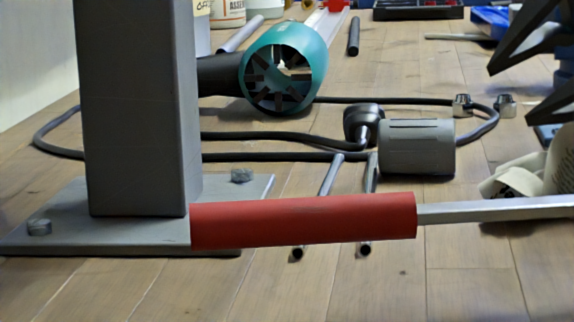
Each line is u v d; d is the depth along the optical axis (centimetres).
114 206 66.7
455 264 58.2
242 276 57.9
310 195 73.3
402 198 49.8
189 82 67.9
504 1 185.9
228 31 170.0
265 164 82.5
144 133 65.5
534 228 63.8
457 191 72.6
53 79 117.3
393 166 75.6
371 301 53.5
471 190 72.6
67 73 122.1
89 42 64.7
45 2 114.9
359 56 136.7
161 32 64.0
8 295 56.4
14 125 102.3
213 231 49.2
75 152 86.9
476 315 51.0
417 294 54.1
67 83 122.1
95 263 61.1
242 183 73.9
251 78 98.7
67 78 122.1
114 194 66.5
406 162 75.3
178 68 64.8
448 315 51.2
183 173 65.9
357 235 49.7
